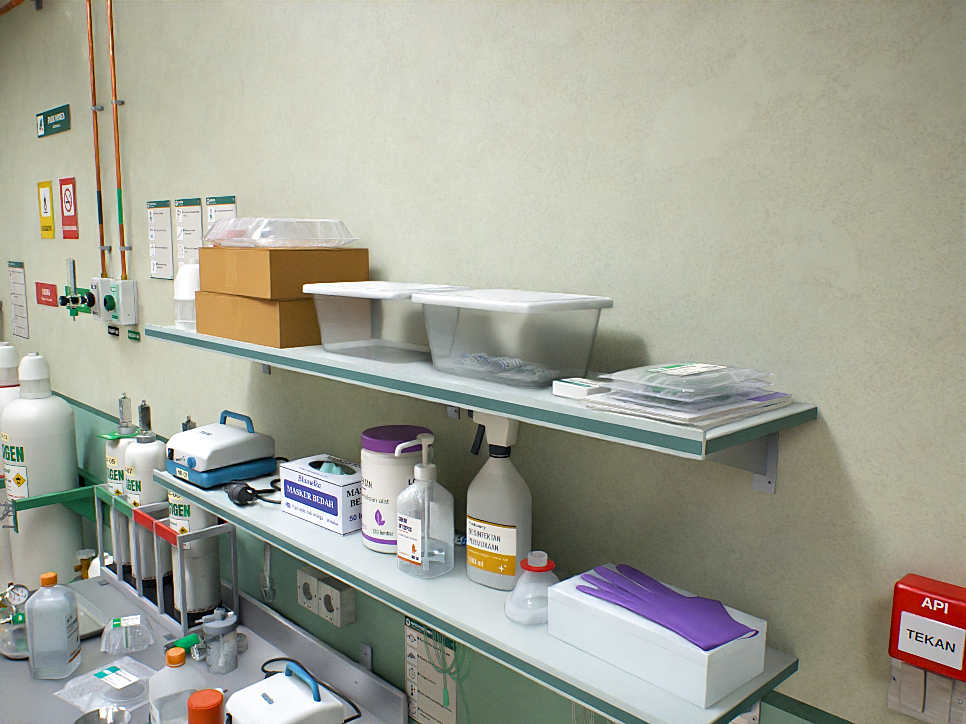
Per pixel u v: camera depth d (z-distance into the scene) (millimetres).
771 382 1024
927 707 914
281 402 1884
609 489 1226
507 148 1303
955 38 840
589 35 1168
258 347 1423
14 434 2631
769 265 1011
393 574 1281
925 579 904
